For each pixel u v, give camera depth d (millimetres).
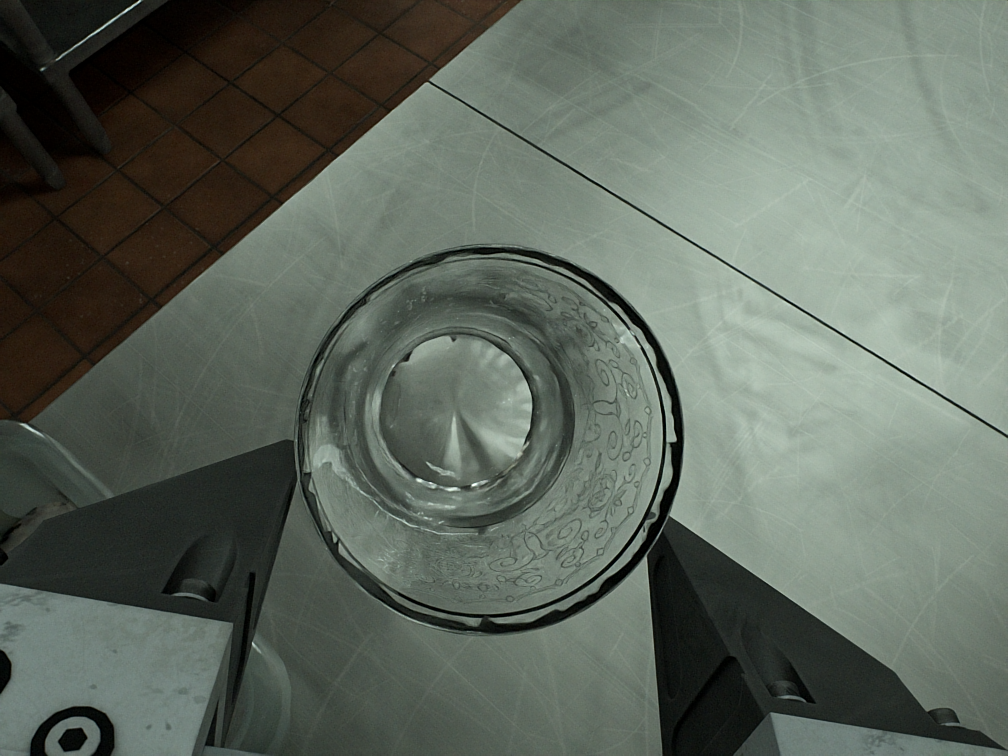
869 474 431
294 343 483
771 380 458
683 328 475
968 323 468
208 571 124
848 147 529
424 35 1892
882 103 544
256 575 125
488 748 381
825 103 546
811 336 469
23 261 1659
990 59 557
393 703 392
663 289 488
